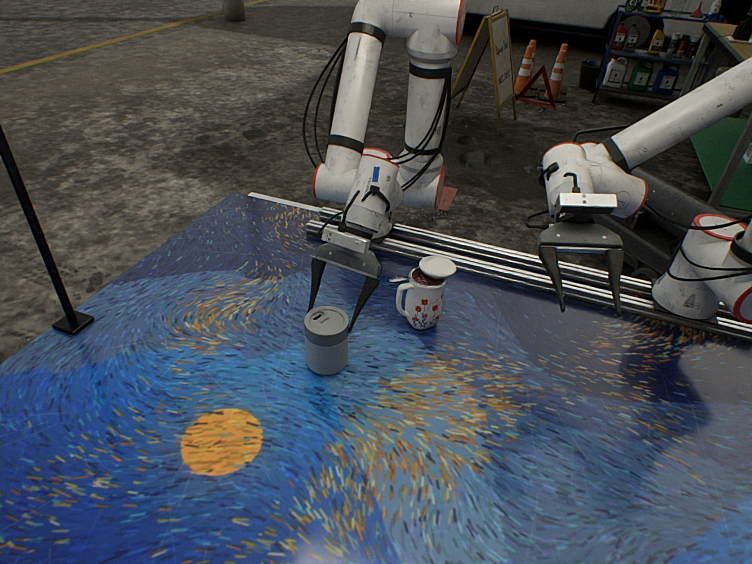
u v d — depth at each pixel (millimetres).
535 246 3004
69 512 820
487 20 4097
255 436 952
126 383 1036
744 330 1223
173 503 841
